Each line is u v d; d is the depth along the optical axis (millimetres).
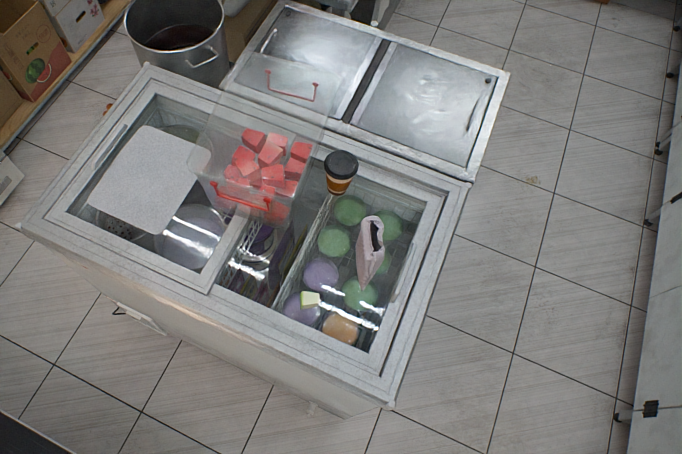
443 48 2509
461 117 1262
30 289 1926
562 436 1697
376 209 1333
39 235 1107
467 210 2091
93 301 1906
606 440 1692
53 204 1147
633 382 1778
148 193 1159
